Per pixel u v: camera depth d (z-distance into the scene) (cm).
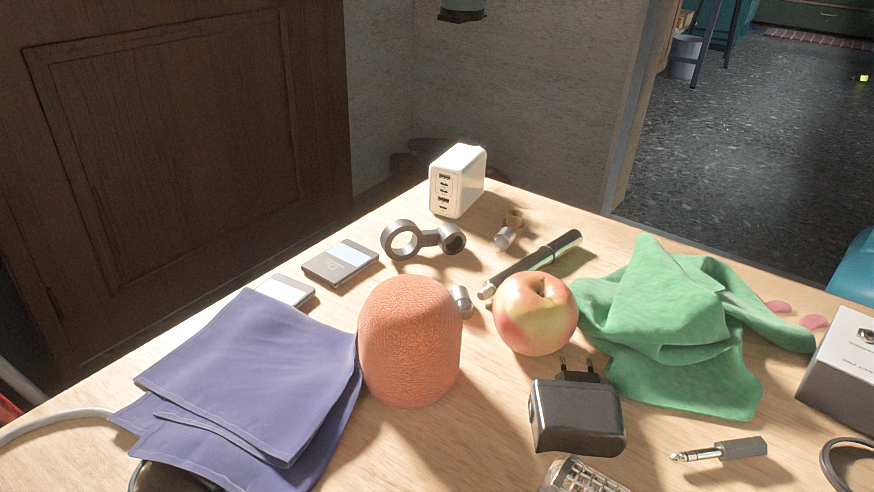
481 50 203.9
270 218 187.8
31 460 31.6
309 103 185.7
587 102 188.9
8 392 113.6
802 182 268.4
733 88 394.4
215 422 33.4
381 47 205.2
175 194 155.6
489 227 55.2
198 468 30.1
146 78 137.6
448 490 31.2
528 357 40.2
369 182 228.0
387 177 237.1
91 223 138.4
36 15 115.0
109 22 126.8
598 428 32.5
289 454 31.1
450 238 51.4
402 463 32.5
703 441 34.7
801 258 211.6
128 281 153.7
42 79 118.9
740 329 41.7
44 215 129.8
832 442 34.1
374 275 47.7
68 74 123.1
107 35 126.5
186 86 147.0
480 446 33.7
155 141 145.2
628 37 172.2
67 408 34.8
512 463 32.8
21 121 119.4
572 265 50.3
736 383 37.6
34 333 118.4
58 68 121.1
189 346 39.3
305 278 47.0
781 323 42.8
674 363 38.8
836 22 555.7
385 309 33.0
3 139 117.8
